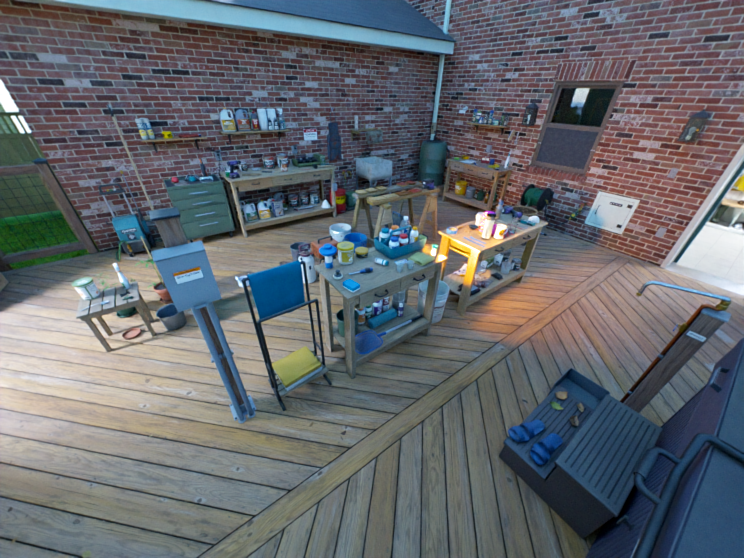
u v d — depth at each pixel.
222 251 4.064
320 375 2.152
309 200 5.467
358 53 4.772
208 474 1.727
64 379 2.249
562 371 2.431
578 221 4.645
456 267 3.846
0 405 2.056
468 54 5.230
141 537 1.475
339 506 1.604
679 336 1.672
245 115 4.234
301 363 2.151
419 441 1.915
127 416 2.011
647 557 0.754
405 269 2.110
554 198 4.826
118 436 1.894
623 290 3.481
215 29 3.623
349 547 1.462
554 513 1.602
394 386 2.268
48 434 1.895
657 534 0.795
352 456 1.826
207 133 4.068
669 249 3.875
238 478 1.708
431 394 2.216
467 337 2.743
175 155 3.966
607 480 1.414
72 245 3.767
